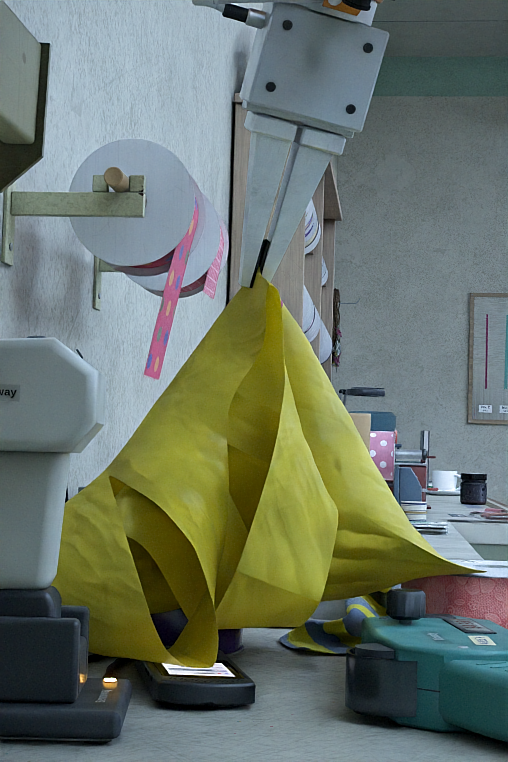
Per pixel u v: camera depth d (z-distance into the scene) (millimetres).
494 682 630
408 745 638
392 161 7189
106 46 1474
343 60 812
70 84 1316
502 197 7116
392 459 2634
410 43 6999
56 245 1277
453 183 7147
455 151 7157
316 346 3176
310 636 968
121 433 1605
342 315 7166
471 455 7049
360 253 7176
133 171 1150
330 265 3819
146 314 1750
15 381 639
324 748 626
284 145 832
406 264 7147
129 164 1151
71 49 1317
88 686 682
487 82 7161
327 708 725
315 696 760
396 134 7195
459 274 7114
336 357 6177
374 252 7169
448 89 7180
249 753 611
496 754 624
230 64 2560
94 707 627
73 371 640
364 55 813
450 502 3601
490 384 7052
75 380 640
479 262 7107
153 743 626
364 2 741
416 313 7125
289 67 809
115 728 616
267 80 810
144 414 1752
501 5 6373
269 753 612
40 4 1200
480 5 6382
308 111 818
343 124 823
